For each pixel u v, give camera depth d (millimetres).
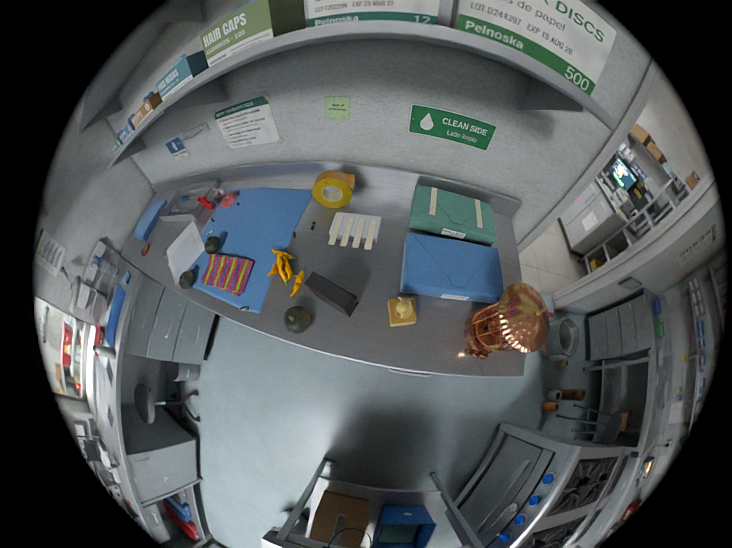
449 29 97
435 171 608
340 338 471
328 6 88
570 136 298
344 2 83
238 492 646
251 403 1075
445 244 522
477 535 298
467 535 249
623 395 681
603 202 1087
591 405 961
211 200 686
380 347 465
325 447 991
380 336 476
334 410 1120
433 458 966
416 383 1219
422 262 497
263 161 654
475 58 234
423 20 110
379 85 365
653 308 486
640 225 803
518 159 459
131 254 556
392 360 452
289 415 1075
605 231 1194
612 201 983
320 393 1166
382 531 452
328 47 258
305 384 1185
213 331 1271
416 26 102
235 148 578
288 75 328
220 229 608
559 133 312
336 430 1056
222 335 1275
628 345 671
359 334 477
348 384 1205
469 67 263
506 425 922
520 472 497
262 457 883
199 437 827
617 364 740
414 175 616
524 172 491
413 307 473
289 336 465
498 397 1149
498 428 1018
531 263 1655
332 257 565
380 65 308
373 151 582
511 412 1084
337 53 277
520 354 452
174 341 791
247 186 711
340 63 306
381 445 1019
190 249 568
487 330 430
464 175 590
